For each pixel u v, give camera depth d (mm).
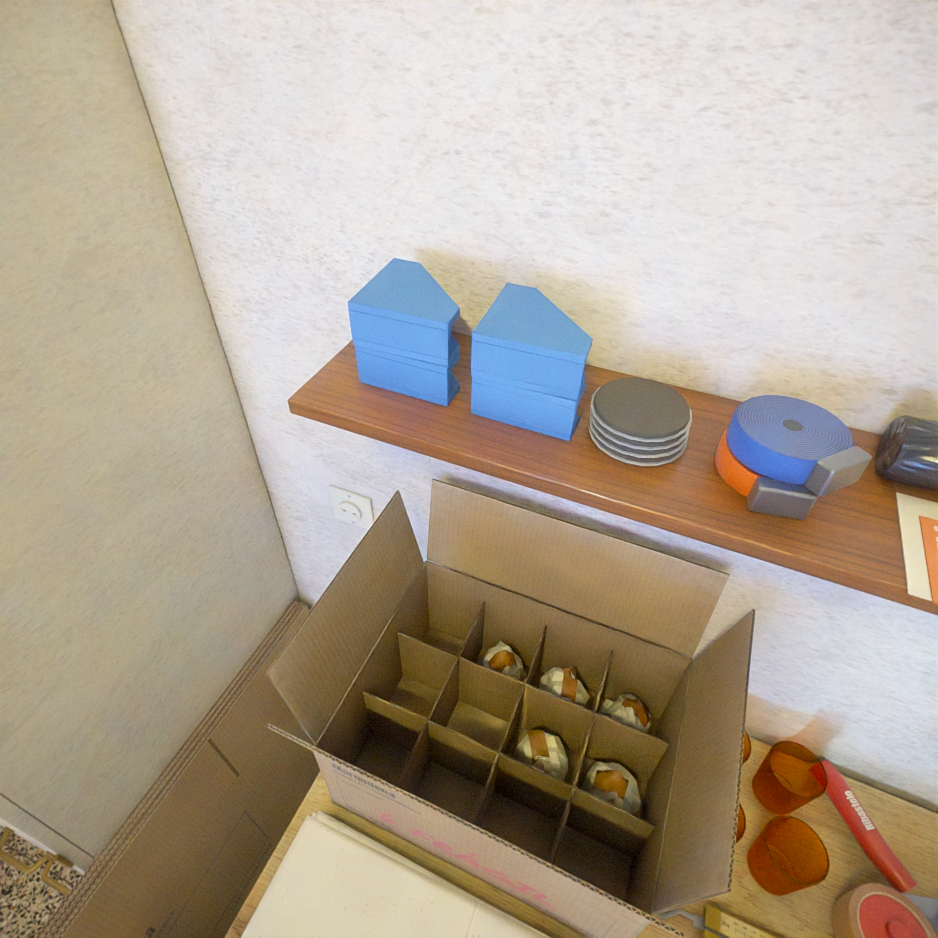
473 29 499
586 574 824
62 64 585
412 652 922
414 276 592
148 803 1013
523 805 862
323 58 562
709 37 443
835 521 492
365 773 570
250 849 1263
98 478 750
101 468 750
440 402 592
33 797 809
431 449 556
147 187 700
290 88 593
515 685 857
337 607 741
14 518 667
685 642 815
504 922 754
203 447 905
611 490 513
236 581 1084
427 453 562
